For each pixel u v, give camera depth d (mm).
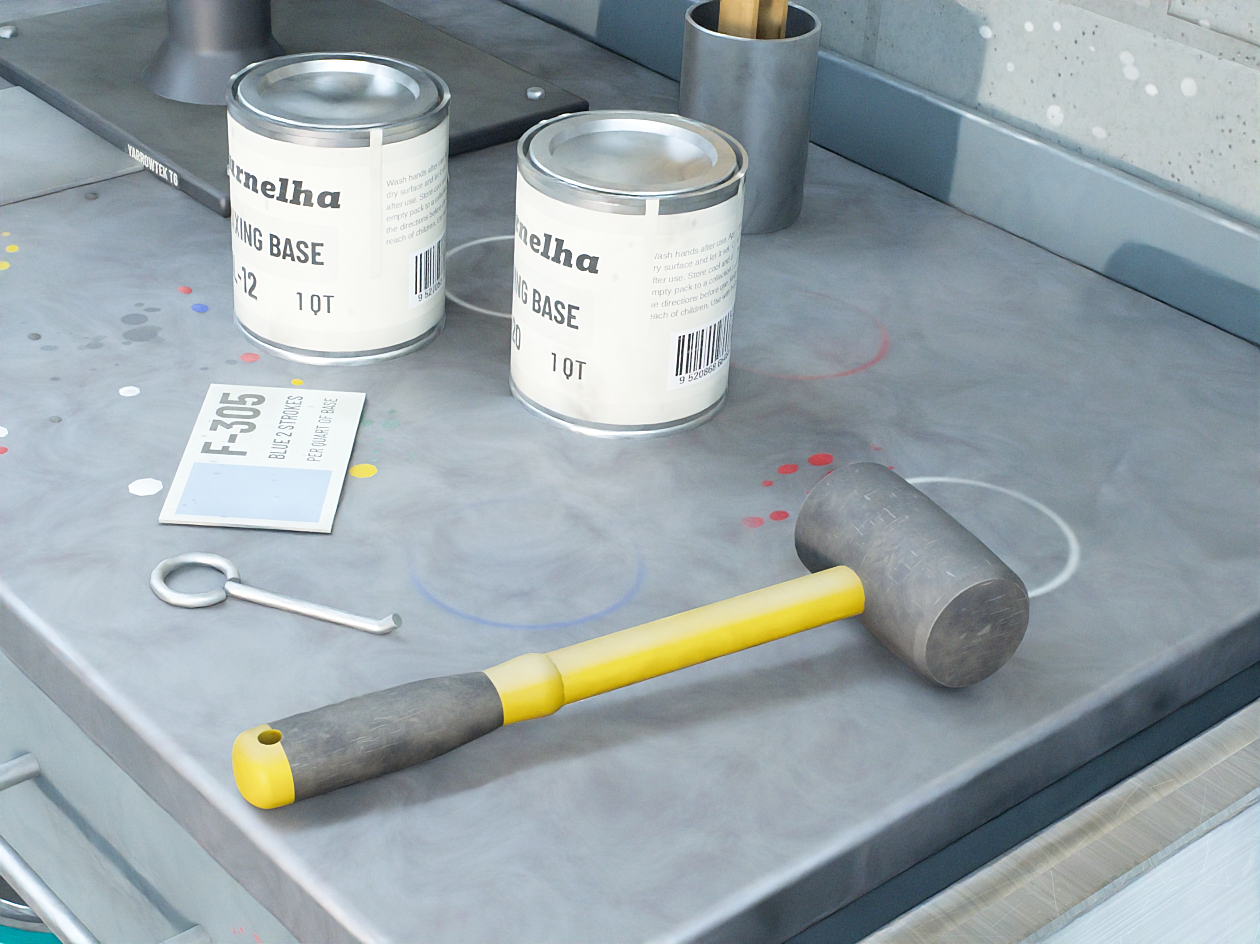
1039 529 1021
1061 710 901
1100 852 842
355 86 1117
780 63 1233
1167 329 1207
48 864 1016
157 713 866
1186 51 1201
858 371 1144
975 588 879
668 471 1047
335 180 1068
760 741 872
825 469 1057
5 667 984
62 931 898
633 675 870
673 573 972
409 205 1092
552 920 777
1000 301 1225
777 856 813
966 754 872
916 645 883
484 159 1355
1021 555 1001
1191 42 1199
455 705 837
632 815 829
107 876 965
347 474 1028
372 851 803
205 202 1269
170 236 1237
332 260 1089
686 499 1026
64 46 1441
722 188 1025
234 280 1137
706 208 1024
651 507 1018
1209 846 866
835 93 1377
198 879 891
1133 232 1235
